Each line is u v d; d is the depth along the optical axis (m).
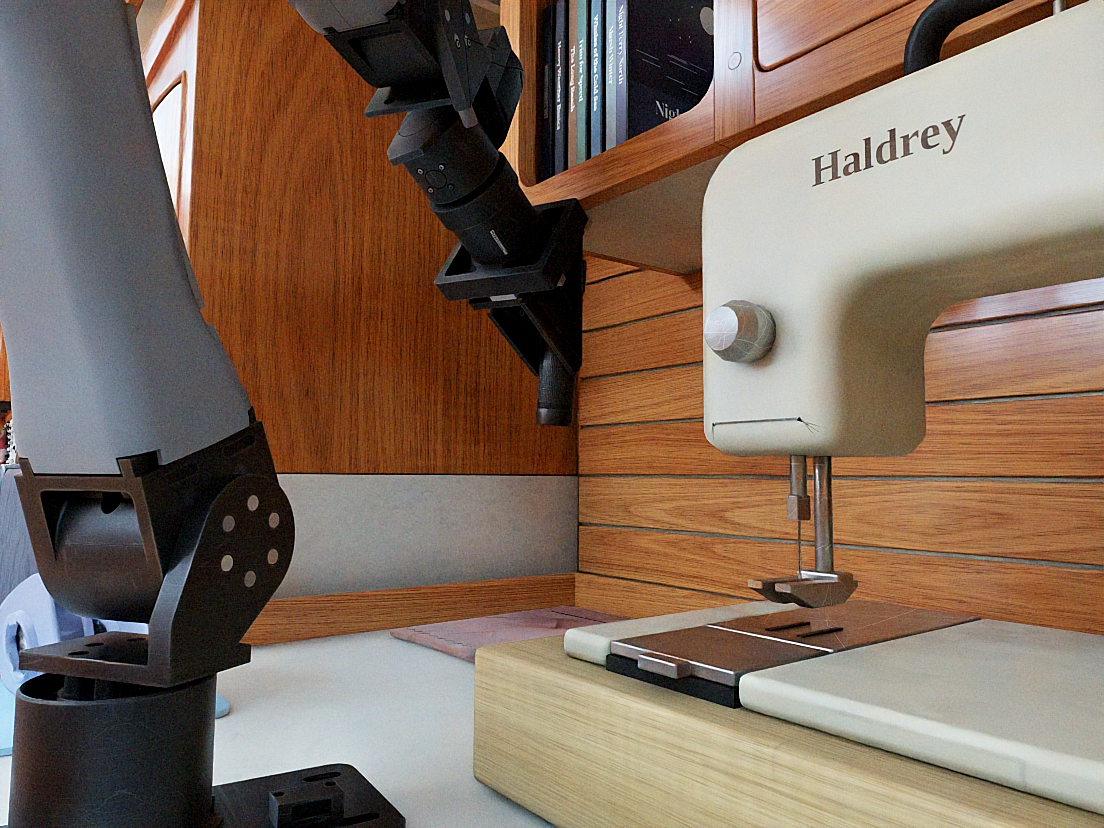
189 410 0.266
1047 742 0.197
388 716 0.459
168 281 0.264
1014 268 0.280
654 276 0.823
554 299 0.583
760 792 0.230
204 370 0.275
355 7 0.403
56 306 0.246
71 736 0.244
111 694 0.259
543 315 0.572
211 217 0.675
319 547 0.715
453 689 0.517
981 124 0.260
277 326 0.703
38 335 0.251
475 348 0.829
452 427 0.807
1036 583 0.520
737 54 0.462
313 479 0.715
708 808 0.245
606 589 0.808
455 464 0.806
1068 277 0.292
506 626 0.691
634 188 0.550
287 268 0.712
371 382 0.755
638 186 0.546
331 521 0.723
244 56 0.700
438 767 0.380
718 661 0.282
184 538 0.262
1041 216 0.246
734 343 0.312
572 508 0.896
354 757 0.392
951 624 0.357
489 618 0.729
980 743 0.202
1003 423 0.542
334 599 0.686
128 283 0.250
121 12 0.250
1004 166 0.253
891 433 0.327
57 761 0.243
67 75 0.231
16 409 0.261
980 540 0.550
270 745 0.408
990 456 0.548
